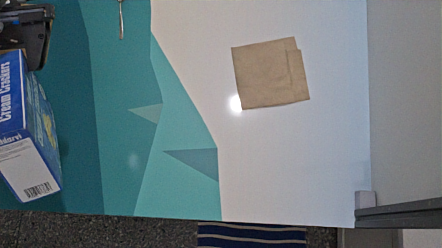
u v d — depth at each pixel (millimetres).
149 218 1889
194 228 1878
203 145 1026
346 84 1056
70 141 1031
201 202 996
